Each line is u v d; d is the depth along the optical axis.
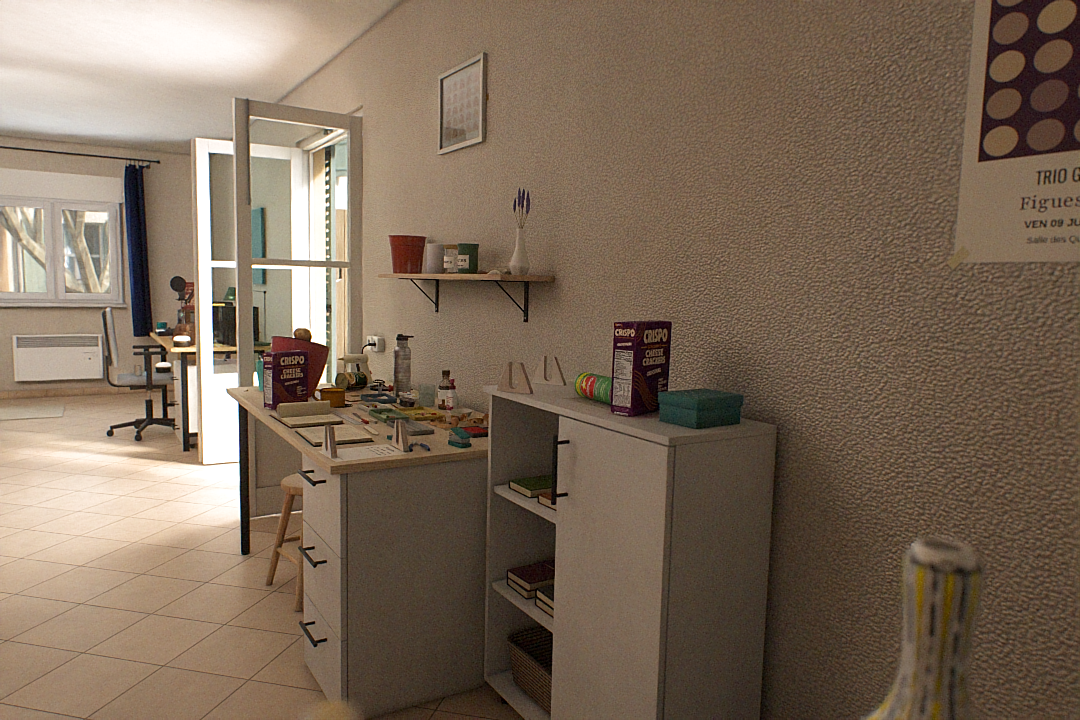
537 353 2.551
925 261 1.383
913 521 1.421
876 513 1.486
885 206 1.446
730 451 1.593
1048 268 1.209
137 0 3.516
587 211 2.276
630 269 2.112
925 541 0.515
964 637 0.491
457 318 3.071
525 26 2.542
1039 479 1.232
